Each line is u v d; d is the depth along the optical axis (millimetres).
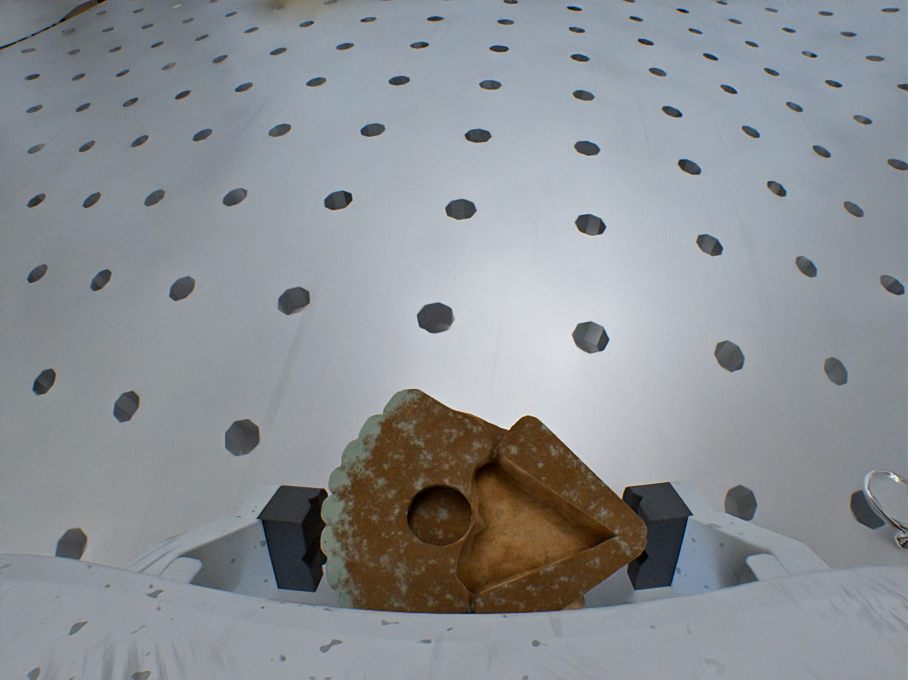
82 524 124
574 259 175
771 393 143
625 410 143
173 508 129
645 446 136
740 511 133
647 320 160
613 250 177
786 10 353
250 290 172
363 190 199
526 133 218
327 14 327
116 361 158
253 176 210
